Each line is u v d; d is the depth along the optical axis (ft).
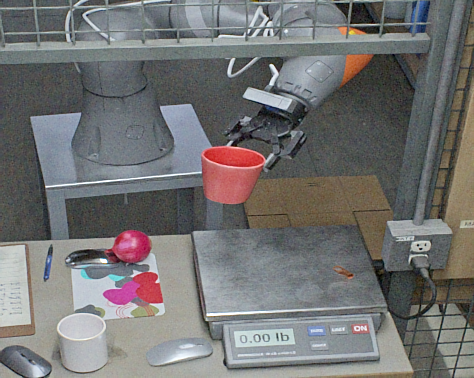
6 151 13.762
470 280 7.177
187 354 6.418
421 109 5.939
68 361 6.298
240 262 6.882
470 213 6.450
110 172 8.615
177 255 7.377
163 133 8.824
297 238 7.123
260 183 12.418
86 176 8.556
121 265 7.249
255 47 5.582
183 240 7.529
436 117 5.897
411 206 6.437
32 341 6.587
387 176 13.437
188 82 15.525
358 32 6.576
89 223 12.419
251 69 15.929
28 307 6.849
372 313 6.573
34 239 12.126
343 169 13.559
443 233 6.383
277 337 6.436
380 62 16.224
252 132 6.502
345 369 6.431
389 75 15.855
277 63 16.121
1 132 14.176
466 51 5.890
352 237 7.146
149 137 8.698
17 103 14.872
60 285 7.066
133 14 8.139
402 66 15.176
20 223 12.390
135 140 8.644
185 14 7.849
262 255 6.952
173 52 5.551
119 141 8.622
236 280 6.720
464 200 6.370
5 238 12.131
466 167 6.192
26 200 12.802
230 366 6.339
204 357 6.495
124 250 7.120
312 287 6.676
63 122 9.298
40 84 15.374
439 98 5.812
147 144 8.706
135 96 8.400
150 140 8.712
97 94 8.362
